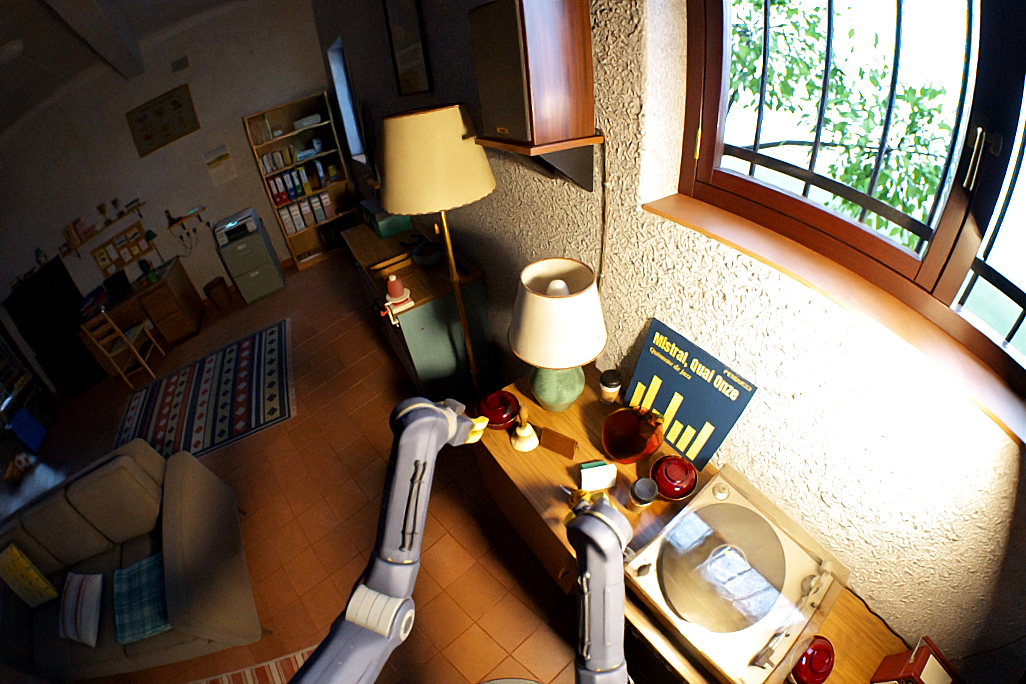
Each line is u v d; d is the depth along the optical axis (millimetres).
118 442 1909
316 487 1691
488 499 1599
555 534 753
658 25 487
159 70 1905
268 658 952
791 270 486
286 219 3374
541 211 1064
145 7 1140
